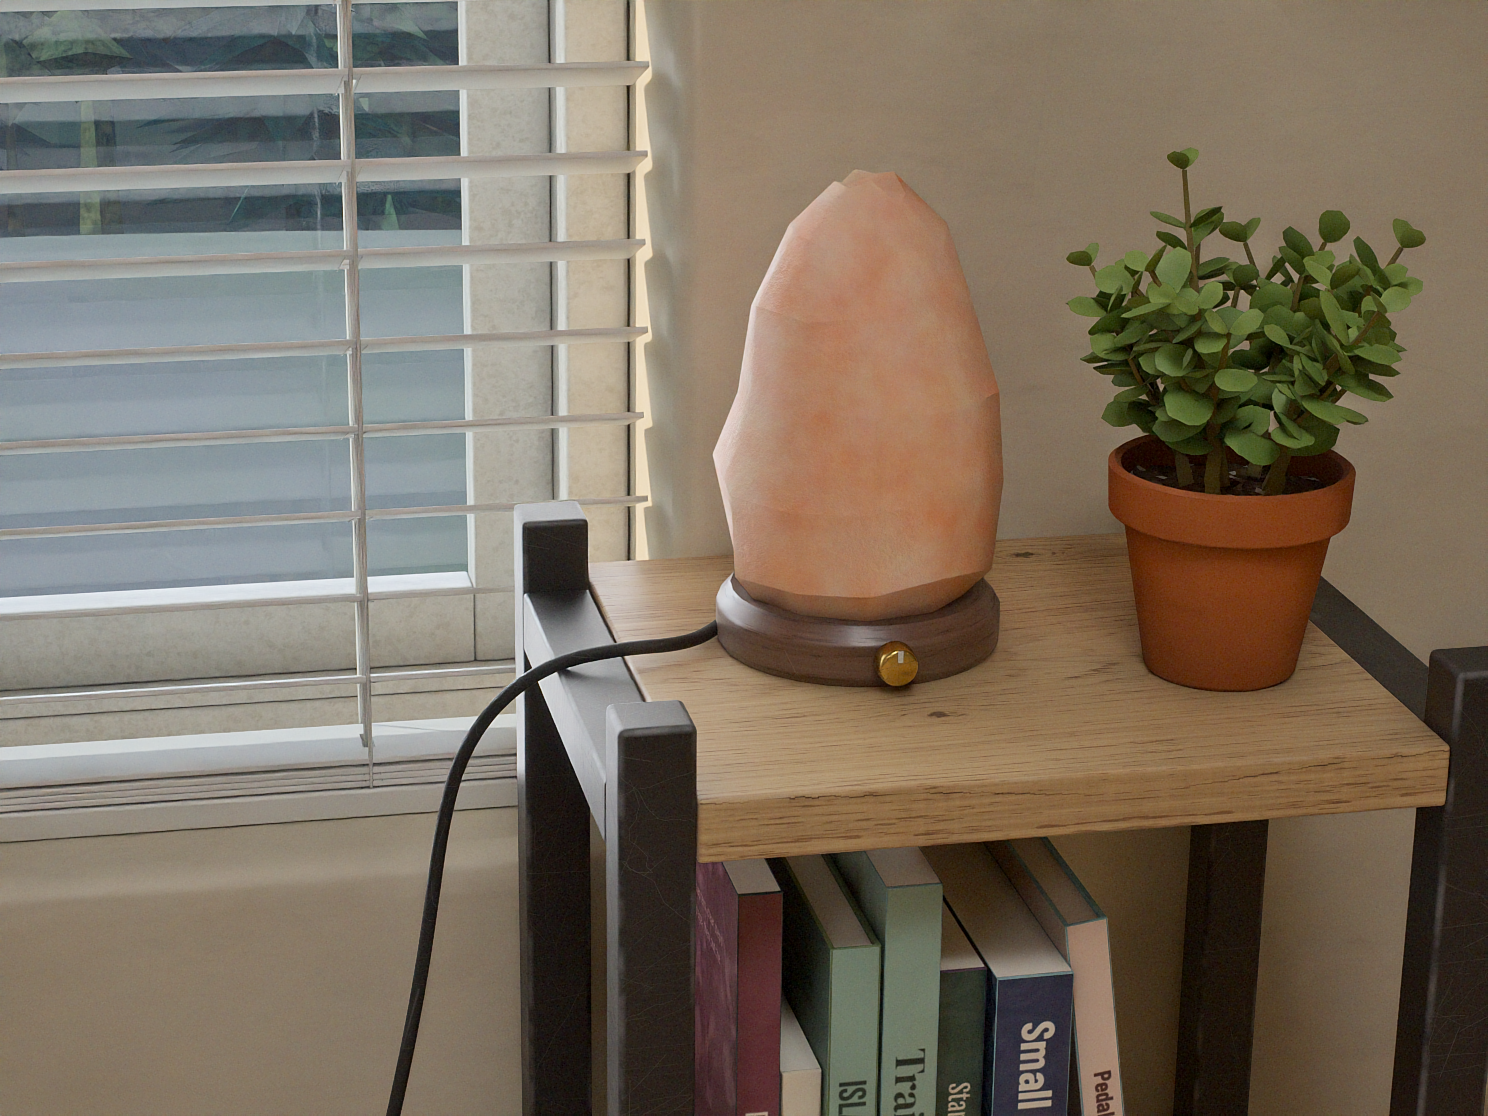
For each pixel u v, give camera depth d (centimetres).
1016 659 130.9
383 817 152.1
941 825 118.7
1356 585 153.1
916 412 124.8
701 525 145.2
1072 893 130.1
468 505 147.7
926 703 126.0
